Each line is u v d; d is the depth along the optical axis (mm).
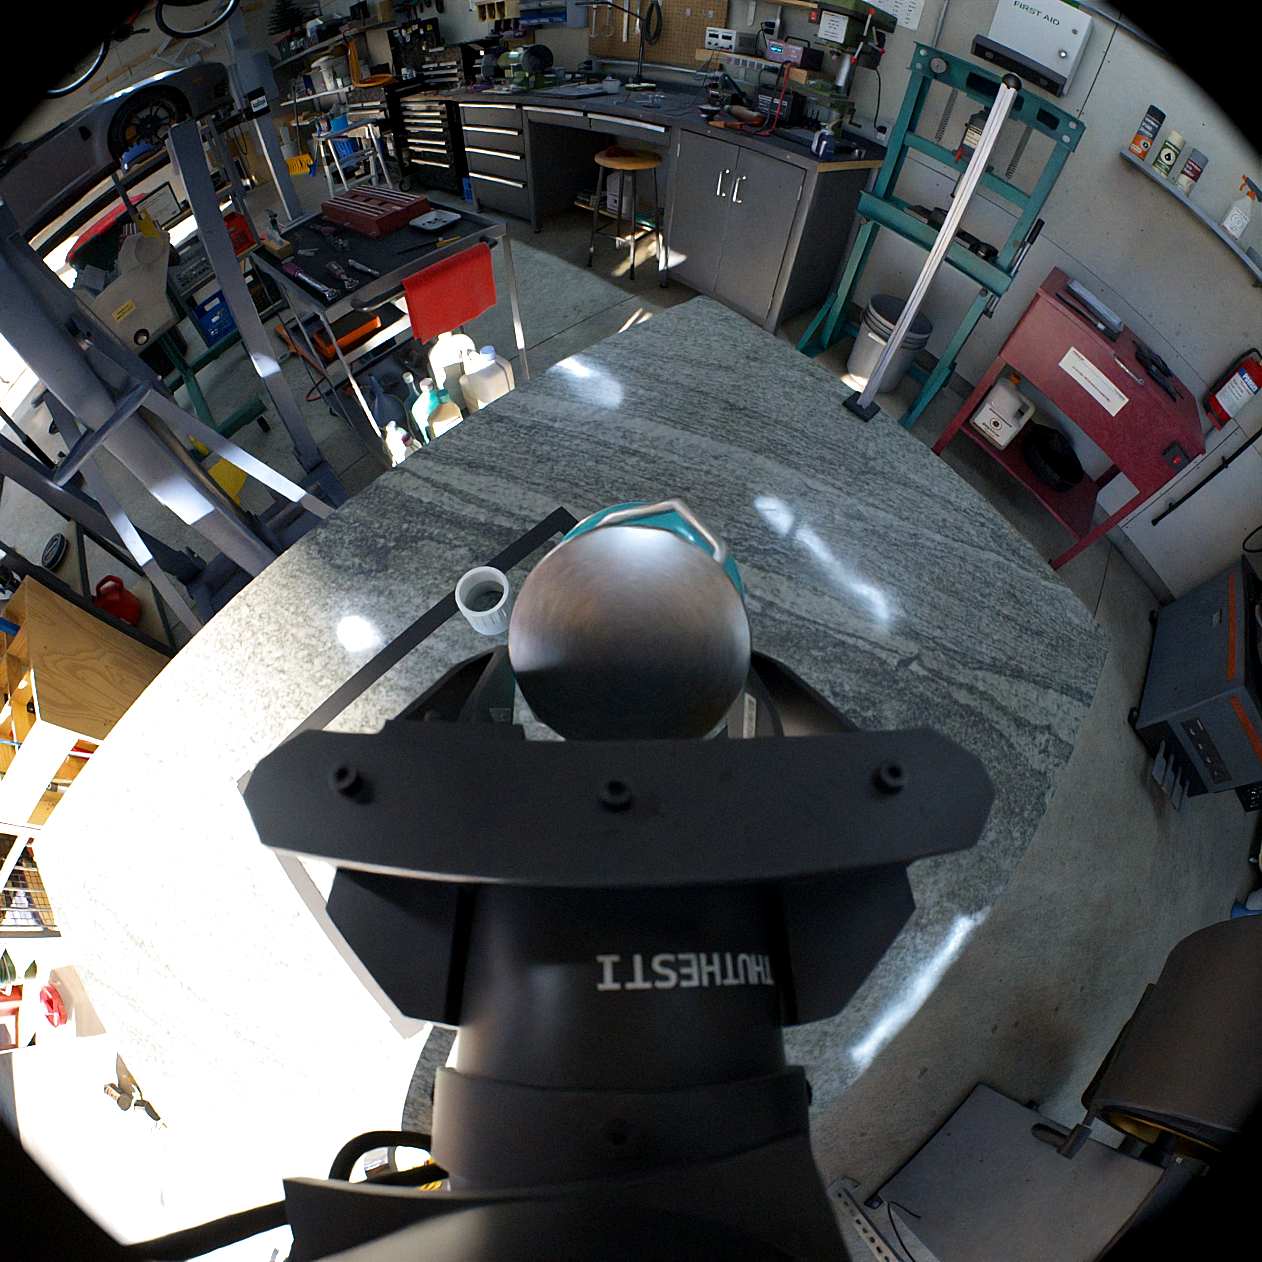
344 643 641
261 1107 371
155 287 960
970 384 1907
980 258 1144
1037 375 1195
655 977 57
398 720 74
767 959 69
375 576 680
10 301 212
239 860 517
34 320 272
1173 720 1157
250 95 1518
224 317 1870
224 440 761
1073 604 713
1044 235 1099
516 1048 52
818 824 58
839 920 76
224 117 2218
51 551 856
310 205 2927
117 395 516
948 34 649
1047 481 1506
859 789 61
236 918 485
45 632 637
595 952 60
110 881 466
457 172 2428
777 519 737
